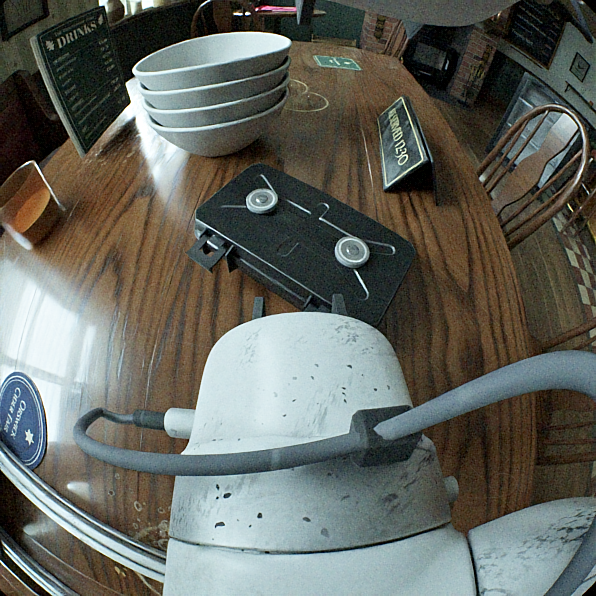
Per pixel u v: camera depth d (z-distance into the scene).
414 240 0.231
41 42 0.086
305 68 0.404
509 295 0.215
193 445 0.061
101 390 0.162
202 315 0.192
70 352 0.171
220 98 0.174
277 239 0.177
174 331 0.186
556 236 1.339
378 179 0.262
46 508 0.094
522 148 0.521
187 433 0.082
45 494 0.101
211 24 1.658
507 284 0.220
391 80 0.414
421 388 0.177
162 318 0.189
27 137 0.484
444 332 0.196
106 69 0.225
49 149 0.628
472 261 0.227
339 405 0.067
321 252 0.176
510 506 0.130
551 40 0.916
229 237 0.176
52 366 0.163
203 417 0.073
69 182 0.253
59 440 0.139
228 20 0.650
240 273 0.207
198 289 0.200
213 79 0.157
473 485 0.144
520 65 1.602
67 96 0.180
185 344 0.182
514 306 0.210
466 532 0.125
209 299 0.197
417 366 0.184
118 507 0.126
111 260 0.207
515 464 0.147
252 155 0.267
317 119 0.308
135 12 0.720
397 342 0.191
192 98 0.166
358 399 0.069
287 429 0.061
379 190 0.255
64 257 0.207
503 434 0.160
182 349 0.181
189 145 0.218
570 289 1.149
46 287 0.192
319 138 0.287
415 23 0.055
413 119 0.240
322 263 0.171
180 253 0.213
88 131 0.247
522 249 1.225
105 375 0.167
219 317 0.192
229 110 0.185
